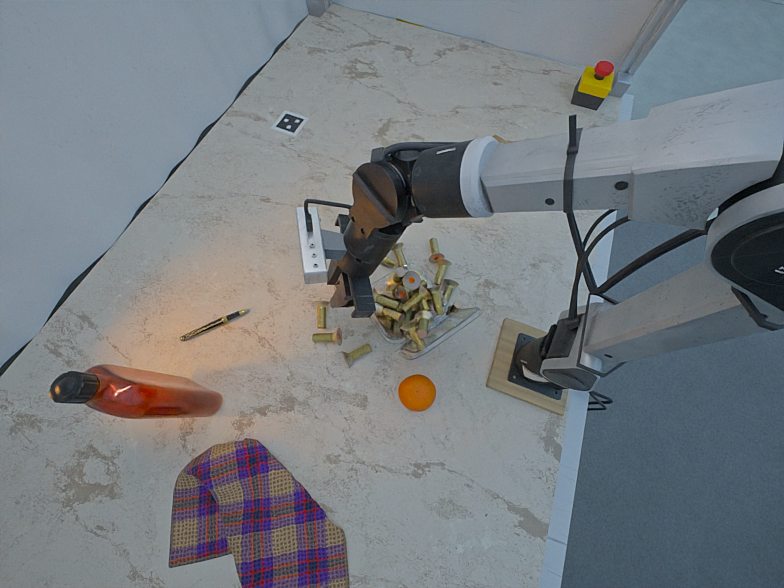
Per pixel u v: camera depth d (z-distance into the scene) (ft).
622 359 1.010
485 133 2.356
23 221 1.520
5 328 1.582
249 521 1.382
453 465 1.526
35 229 1.575
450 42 2.755
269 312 1.795
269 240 1.971
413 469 1.516
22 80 1.355
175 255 1.917
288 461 1.517
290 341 1.735
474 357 1.725
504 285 1.891
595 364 1.076
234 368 1.674
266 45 2.539
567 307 1.847
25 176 1.459
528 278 1.912
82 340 1.712
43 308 1.727
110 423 1.562
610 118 2.445
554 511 1.472
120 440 1.534
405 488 1.485
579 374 1.131
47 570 1.343
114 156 1.785
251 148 2.250
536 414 1.622
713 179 0.442
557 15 2.443
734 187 0.438
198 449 1.527
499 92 2.528
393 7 2.804
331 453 1.534
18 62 1.321
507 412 1.622
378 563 1.377
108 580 1.335
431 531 1.425
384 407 1.618
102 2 1.522
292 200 2.089
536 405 1.610
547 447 1.565
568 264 1.954
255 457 1.450
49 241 1.649
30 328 1.682
